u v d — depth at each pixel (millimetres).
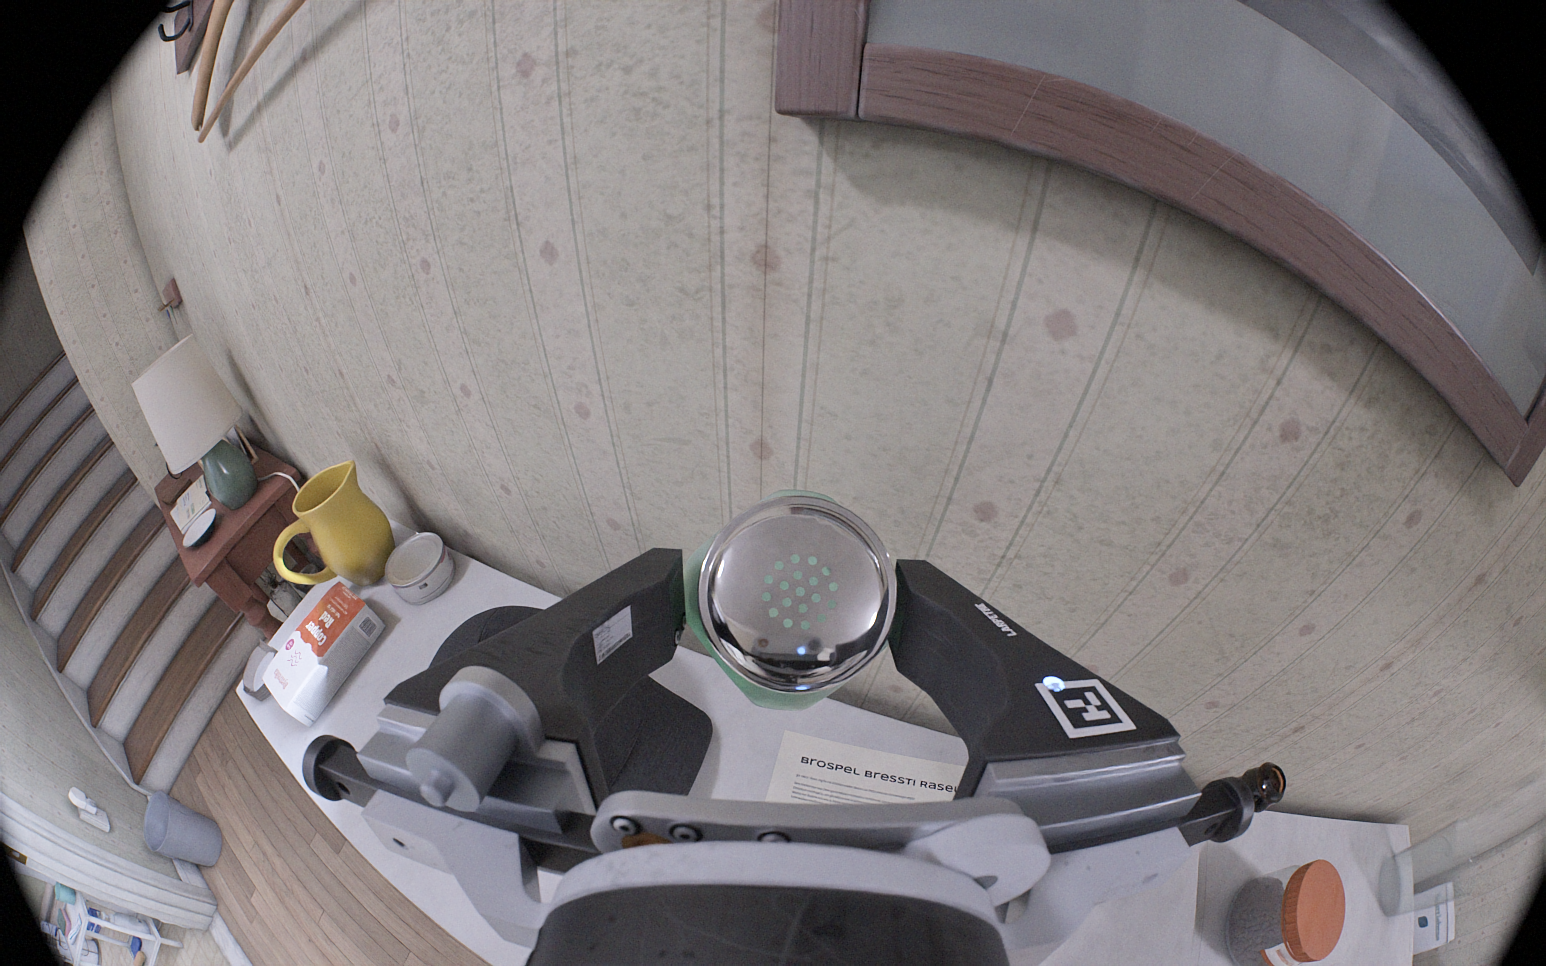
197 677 873
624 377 265
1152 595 236
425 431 388
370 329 305
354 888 764
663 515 348
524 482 385
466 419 349
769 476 284
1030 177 125
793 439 258
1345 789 274
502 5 101
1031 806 58
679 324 227
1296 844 294
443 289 251
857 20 87
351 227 223
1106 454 193
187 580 923
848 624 116
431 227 214
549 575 502
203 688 911
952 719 107
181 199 206
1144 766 61
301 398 459
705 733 391
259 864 697
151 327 485
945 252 160
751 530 119
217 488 511
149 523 839
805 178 155
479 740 53
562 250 210
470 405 334
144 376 285
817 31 93
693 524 343
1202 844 325
